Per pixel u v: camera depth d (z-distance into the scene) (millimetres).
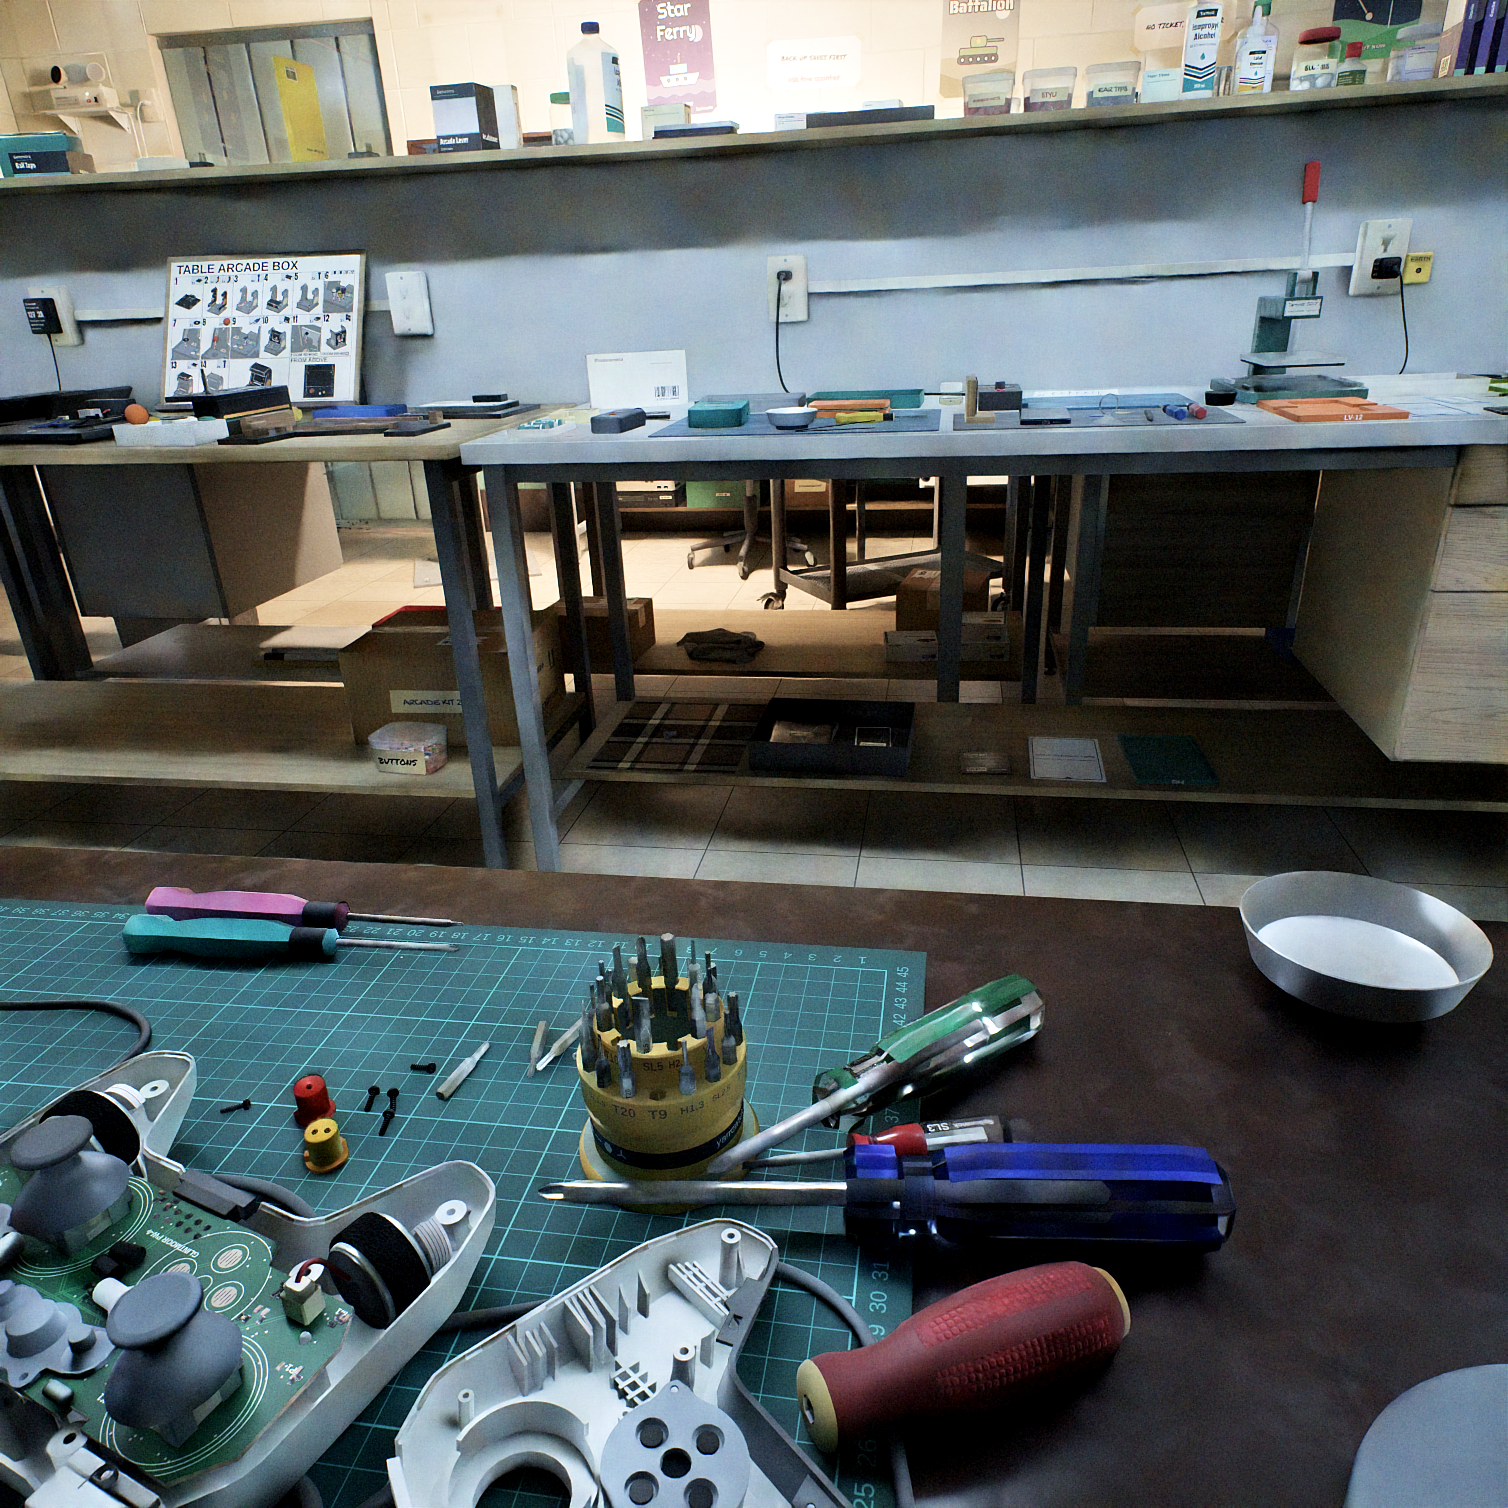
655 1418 235
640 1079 306
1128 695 2387
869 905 472
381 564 4601
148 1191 300
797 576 3553
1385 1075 362
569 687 3044
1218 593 2306
